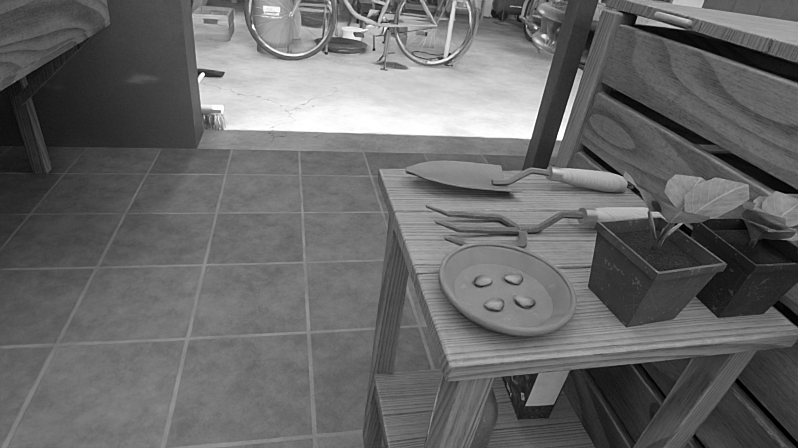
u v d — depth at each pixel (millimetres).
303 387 1072
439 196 615
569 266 512
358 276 1435
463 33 5372
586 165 875
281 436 963
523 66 4224
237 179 1869
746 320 462
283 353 1150
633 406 755
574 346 407
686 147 649
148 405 987
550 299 448
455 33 5312
